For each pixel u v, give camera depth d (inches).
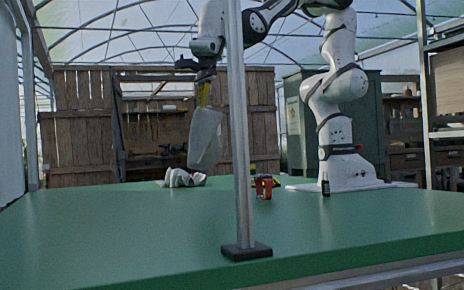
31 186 81.97
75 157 207.76
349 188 53.28
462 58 75.43
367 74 136.14
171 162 295.52
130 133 308.41
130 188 76.14
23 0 174.47
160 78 221.57
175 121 318.89
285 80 138.90
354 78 53.86
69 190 79.42
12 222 43.18
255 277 23.49
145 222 38.54
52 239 33.06
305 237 28.73
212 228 33.83
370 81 136.79
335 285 25.93
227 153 232.12
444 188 235.14
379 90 137.40
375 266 26.54
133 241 30.60
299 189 57.54
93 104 210.98
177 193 62.67
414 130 174.32
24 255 28.14
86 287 20.66
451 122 180.44
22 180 75.89
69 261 25.85
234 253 23.60
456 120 181.31
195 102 228.04
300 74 129.28
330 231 30.19
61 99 206.41
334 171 56.05
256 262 23.53
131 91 279.43
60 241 32.10
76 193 72.25
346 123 56.45
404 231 28.84
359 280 26.58
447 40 76.86
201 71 50.82
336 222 33.40
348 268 25.45
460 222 30.75
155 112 307.36
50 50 284.77
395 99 167.90
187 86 279.51
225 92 232.55
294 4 53.33
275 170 240.75
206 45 47.56
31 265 25.41
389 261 26.42
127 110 310.54
